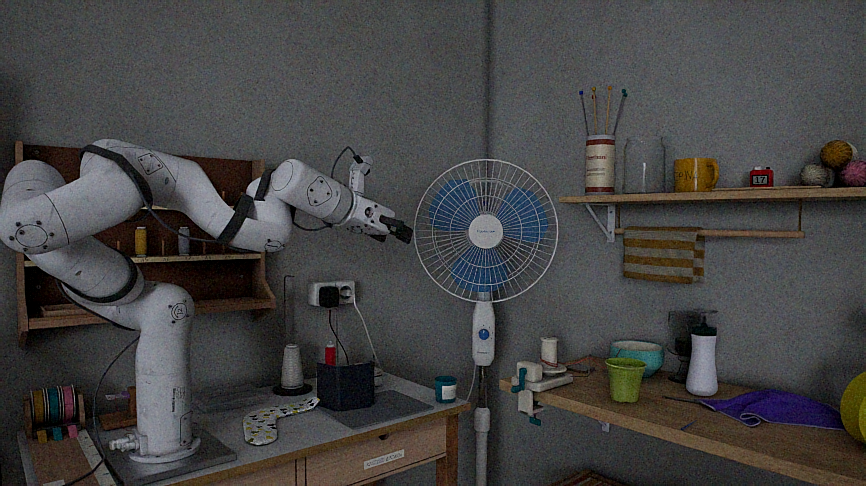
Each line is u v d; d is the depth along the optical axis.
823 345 1.229
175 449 0.988
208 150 1.377
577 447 1.748
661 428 1.101
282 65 1.496
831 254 1.215
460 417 1.980
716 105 1.404
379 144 1.712
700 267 1.361
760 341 1.334
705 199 1.258
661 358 1.433
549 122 1.811
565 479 1.611
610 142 1.530
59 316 1.076
